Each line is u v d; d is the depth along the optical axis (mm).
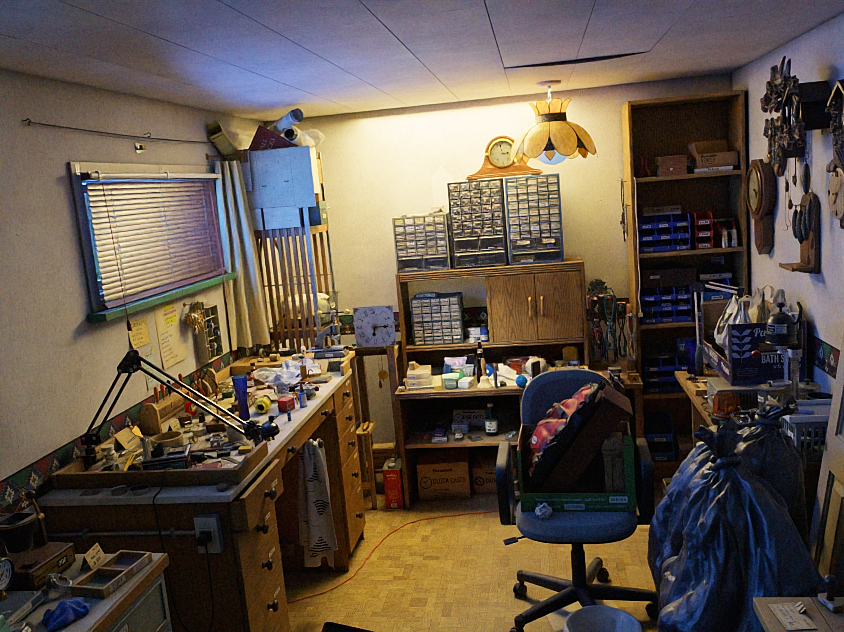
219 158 4004
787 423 2777
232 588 2400
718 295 4206
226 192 3902
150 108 3312
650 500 2852
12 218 2402
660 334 4523
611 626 2685
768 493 2081
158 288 3202
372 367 4863
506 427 4411
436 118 4534
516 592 3320
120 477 2452
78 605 1775
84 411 2712
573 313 4319
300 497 3196
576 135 3797
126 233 2973
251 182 4009
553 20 2390
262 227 4062
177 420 3059
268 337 4077
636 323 4148
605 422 2940
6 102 2407
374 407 4908
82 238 2744
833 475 2546
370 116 4588
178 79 2874
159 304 3285
